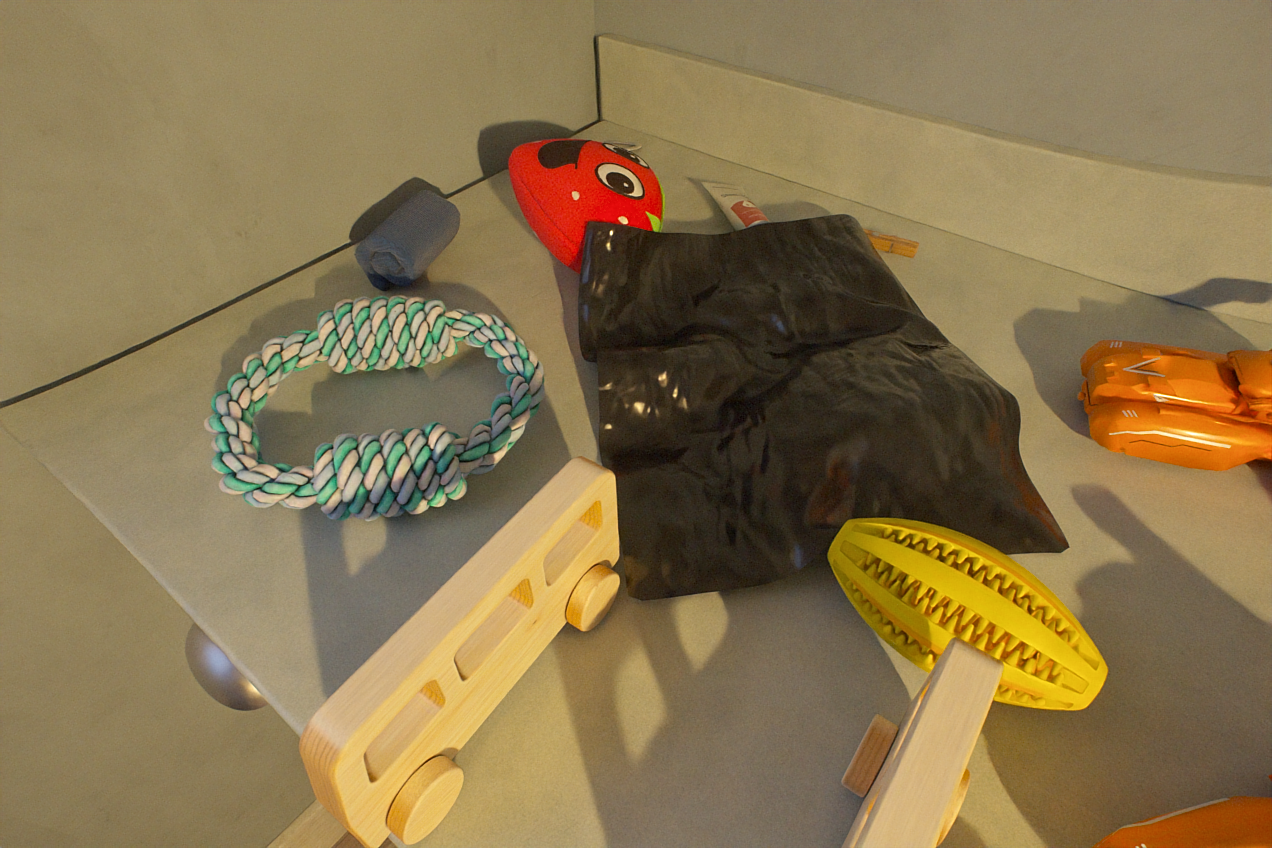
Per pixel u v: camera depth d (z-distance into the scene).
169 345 0.562
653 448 0.472
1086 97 0.554
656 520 0.408
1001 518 0.423
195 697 0.794
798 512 0.396
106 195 0.519
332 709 0.263
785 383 0.485
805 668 0.368
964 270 0.618
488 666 0.321
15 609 0.609
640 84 0.784
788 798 0.325
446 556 0.419
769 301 0.565
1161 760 0.337
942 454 0.444
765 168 0.744
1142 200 0.553
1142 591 0.397
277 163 0.598
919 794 0.239
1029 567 0.409
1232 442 0.433
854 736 0.344
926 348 0.520
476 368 0.538
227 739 0.863
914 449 0.439
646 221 0.567
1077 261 0.604
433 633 0.283
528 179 0.562
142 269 0.556
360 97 0.628
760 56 0.698
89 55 0.486
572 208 0.549
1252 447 0.432
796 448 0.428
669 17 0.737
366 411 0.507
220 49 0.533
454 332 0.521
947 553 0.337
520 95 0.764
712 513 0.422
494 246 0.658
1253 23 0.496
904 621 0.334
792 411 0.454
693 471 0.451
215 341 0.565
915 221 0.674
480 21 0.687
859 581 0.351
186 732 0.808
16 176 0.485
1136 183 0.549
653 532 0.402
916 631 0.331
